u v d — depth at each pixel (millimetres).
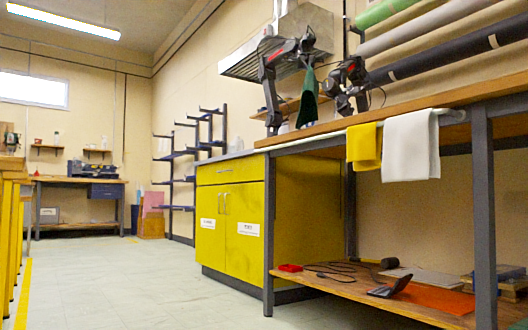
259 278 1969
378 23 2100
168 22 5234
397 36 1821
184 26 5037
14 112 5176
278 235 1929
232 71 2834
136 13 4987
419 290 1348
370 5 2157
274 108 1781
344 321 1689
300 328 1592
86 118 5728
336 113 2369
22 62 5257
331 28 2406
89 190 5350
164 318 1708
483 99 916
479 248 913
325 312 1827
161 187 5665
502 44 1427
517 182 1456
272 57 1790
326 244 2135
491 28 1428
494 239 911
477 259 916
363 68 1726
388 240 1984
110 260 3338
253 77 2959
